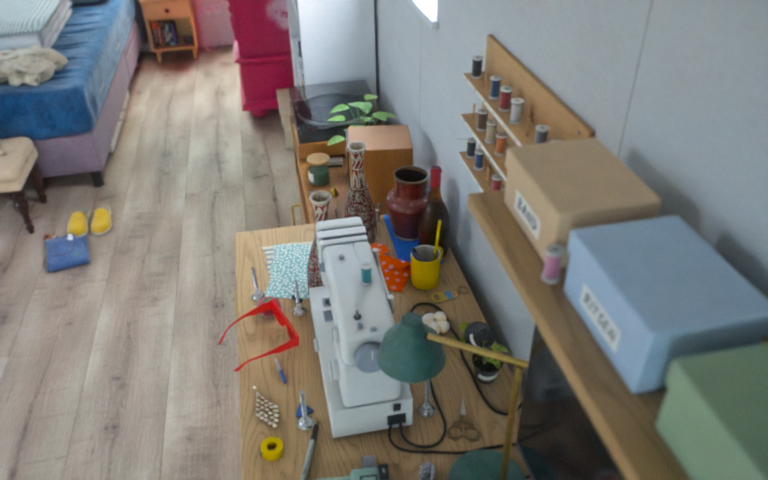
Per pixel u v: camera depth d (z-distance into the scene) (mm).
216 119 4408
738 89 721
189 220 3401
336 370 1290
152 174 3808
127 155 4010
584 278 738
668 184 871
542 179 844
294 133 2667
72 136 3471
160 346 2646
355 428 1341
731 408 536
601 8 981
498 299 1640
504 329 1624
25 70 3381
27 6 3959
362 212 1846
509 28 1344
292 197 3565
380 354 1143
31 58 3421
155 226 3362
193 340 2670
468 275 1882
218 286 2952
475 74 1440
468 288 1736
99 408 2390
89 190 3674
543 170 863
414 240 1916
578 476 892
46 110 3360
